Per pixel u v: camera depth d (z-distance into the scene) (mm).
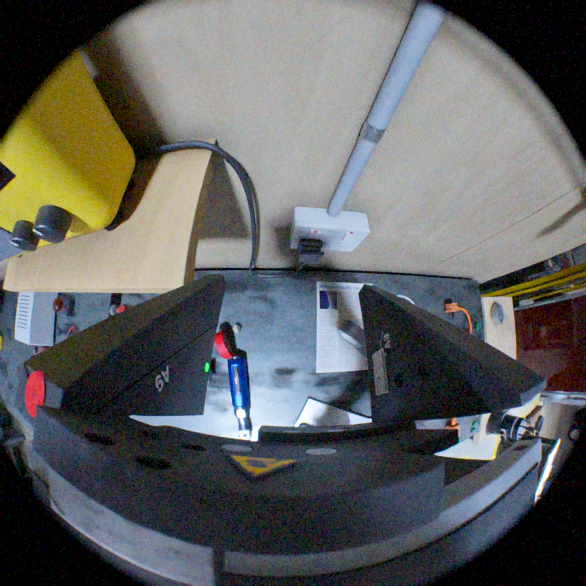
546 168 86
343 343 501
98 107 55
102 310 455
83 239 121
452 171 169
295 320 504
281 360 480
